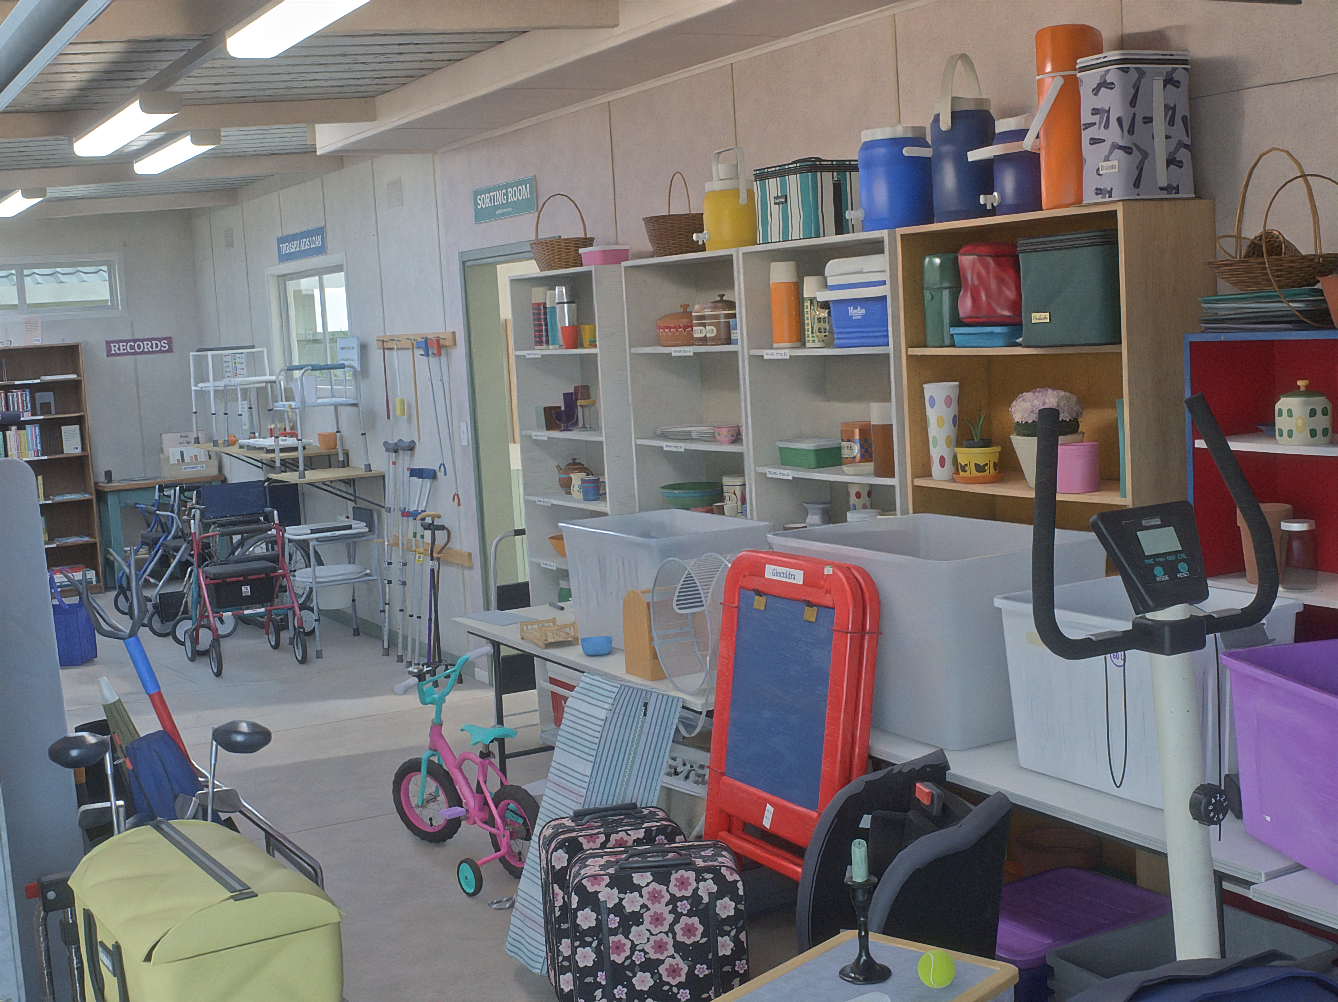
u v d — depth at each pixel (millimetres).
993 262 4422
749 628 4360
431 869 5660
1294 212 3892
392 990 4631
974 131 4575
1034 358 4715
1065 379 4614
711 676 4813
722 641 4449
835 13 5189
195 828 2451
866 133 4827
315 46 5832
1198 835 2684
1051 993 3760
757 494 5537
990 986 2968
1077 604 3848
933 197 4682
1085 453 4216
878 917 3270
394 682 8728
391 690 8537
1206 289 4100
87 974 2367
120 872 2305
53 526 12599
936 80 4974
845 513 5607
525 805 5396
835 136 5449
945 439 4700
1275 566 2815
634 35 5277
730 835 4395
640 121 6567
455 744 7350
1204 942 2688
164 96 5493
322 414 10500
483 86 6338
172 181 10533
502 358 8348
